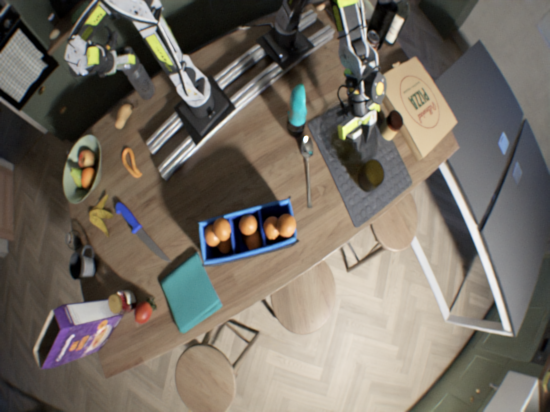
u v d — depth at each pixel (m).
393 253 1.565
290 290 0.917
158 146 0.753
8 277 1.515
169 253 0.692
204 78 0.652
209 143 0.768
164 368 1.414
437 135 0.720
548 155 1.246
